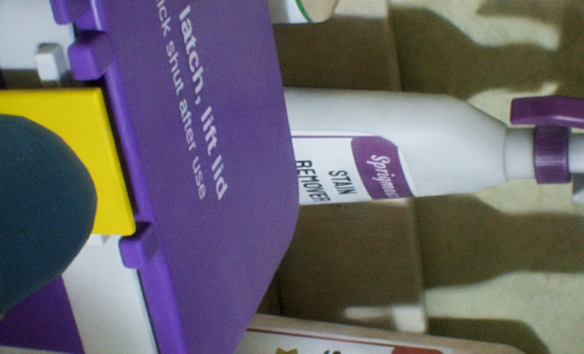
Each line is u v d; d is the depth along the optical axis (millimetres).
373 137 611
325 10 569
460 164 614
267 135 428
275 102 436
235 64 398
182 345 358
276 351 644
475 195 767
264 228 424
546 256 772
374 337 641
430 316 819
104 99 321
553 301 786
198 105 368
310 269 806
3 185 107
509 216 766
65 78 320
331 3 569
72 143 317
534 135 614
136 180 331
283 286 819
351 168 627
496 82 727
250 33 412
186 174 359
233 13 397
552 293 784
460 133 605
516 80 722
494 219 771
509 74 722
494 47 717
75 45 305
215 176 380
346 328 651
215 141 380
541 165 612
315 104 621
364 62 725
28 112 316
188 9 360
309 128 618
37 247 109
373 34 715
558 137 610
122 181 321
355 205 773
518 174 623
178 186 353
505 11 704
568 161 612
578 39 699
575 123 582
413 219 772
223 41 388
